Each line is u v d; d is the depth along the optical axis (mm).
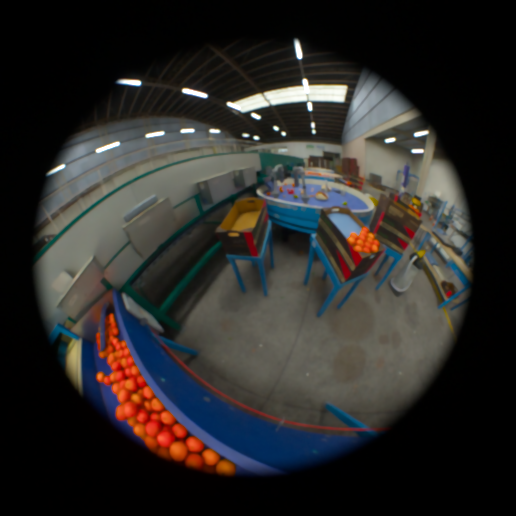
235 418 159
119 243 565
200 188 1149
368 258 528
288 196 1848
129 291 670
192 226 1360
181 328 1275
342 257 696
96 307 329
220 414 159
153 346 379
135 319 471
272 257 1708
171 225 844
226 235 954
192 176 1036
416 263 595
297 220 1377
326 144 13945
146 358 240
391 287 1043
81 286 220
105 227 428
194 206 1192
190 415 104
